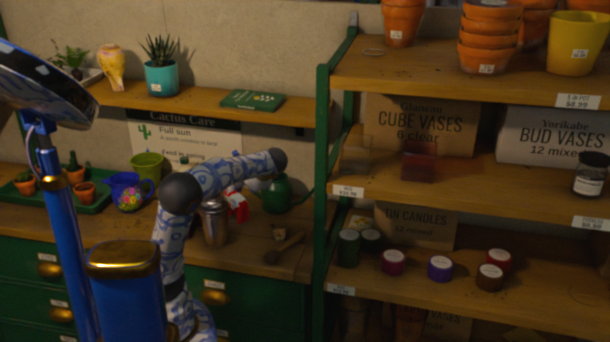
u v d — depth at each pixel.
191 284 1.710
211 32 1.756
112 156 2.095
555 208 1.302
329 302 2.055
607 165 1.293
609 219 1.263
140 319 1.127
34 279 1.880
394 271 1.578
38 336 2.020
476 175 1.447
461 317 1.794
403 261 1.572
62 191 1.130
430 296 1.514
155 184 1.986
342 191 1.405
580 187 1.329
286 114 1.631
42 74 0.912
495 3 1.216
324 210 1.446
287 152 1.891
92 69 1.899
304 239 1.715
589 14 1.272
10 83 0.925
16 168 2.179
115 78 1.743
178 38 1.795
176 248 1.262
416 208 1.650
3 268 1.891
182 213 1.165
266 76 1.777
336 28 1.647
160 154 1.999
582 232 1.755
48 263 1.822
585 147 1.442
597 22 1.174
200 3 1.720
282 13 1.668
